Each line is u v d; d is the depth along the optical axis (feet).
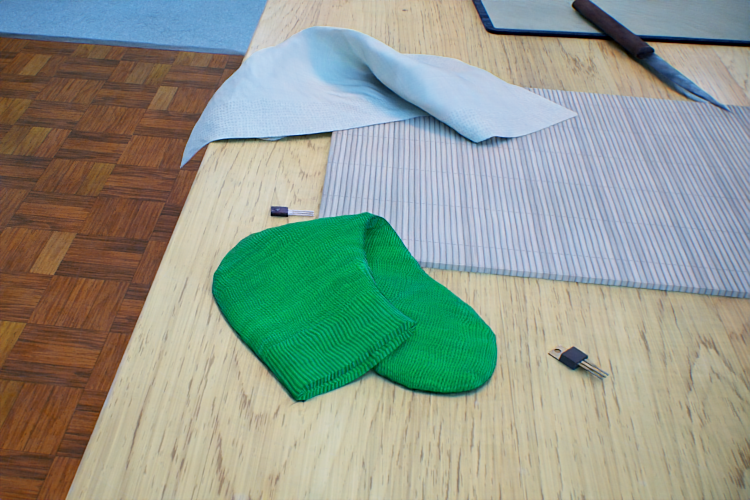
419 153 2.179
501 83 2.446
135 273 6.062
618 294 1.759
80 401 5.049
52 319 5.631
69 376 5.212
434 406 1.485
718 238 1.914
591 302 1.735
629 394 1.525
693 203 2.032
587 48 2.826
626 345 1.632
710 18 3.071
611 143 2.261
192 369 1.539
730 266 1.828
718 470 1.388
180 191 6.957
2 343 5.427
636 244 1.883
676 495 1.344
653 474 1.378
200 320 1.648
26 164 7.217
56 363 5.299
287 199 2.008
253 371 1.540
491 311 1.701
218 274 1.722
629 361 1.595
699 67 2.736
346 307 1.604
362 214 1.744
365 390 1.511
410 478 1.356
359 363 1.527
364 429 1.437
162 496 1.311
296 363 1.520
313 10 3.012
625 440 1.436
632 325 1.680
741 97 2.564
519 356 1.597
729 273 1.808
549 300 1.735
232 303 1.649
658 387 1.541
